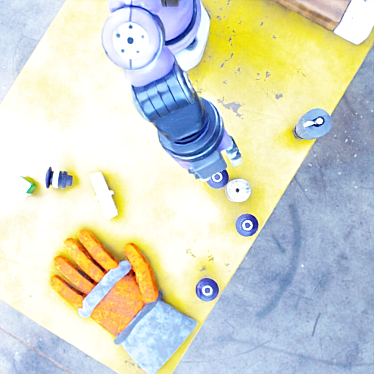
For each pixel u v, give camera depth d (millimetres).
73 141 736
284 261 1671
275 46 741
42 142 736
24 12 1687
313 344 1664
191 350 1662
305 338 1665
